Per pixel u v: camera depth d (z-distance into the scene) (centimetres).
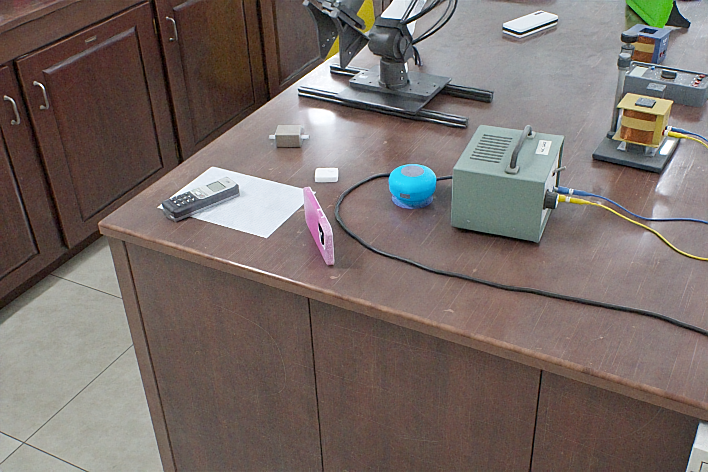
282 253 137.6
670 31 196.4
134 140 300.8
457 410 130.0
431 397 131.3
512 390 122.2
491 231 138.2
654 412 111.8
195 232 144.0
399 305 125.0
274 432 157.1
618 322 120.0
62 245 284.3
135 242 145.4
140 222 147.3
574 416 119.0
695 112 175.4
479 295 126.4
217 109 341.2
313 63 402.6
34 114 257.7
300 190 154.5
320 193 153.5
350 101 181.6
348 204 149.8
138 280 152.9
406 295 127.0
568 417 119.6
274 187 155.8
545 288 127.2
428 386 130.3
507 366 120.2
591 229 140.2
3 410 234.5
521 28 214.5
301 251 137.9
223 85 341.0
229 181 153.4
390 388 134.9
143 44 293.5
